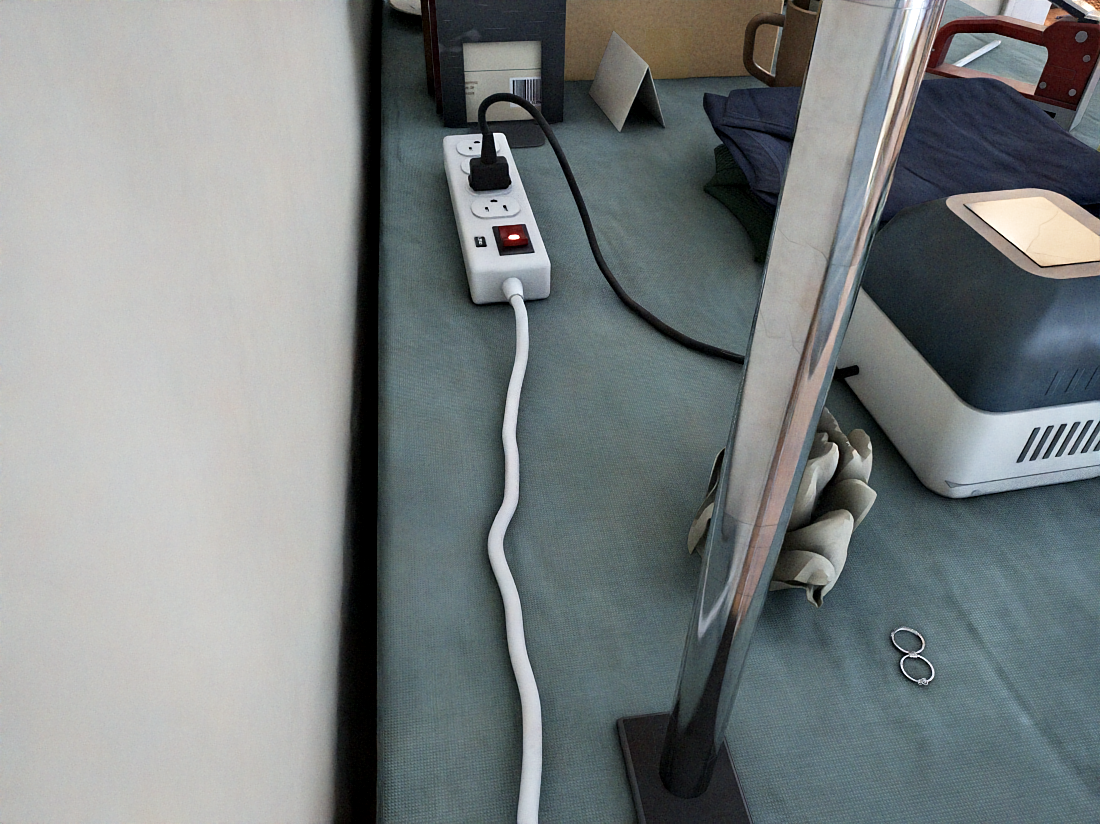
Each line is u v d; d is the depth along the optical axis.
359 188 0.682
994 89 0.685
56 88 0.130
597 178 0.689
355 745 0.387
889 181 0.146
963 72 0.826
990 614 0.366
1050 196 0.413
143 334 0.158
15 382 0.110
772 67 0.900
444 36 0.709
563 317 0.535
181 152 0.193
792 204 0.151
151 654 0.148
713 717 0.260
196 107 0.210
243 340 0.238
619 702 0.332
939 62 0.836
